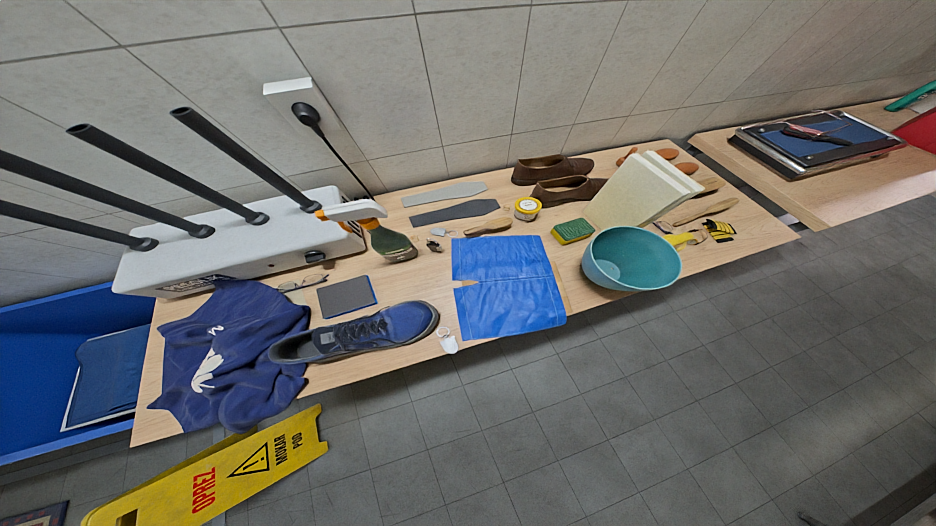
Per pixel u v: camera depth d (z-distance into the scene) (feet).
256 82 1.030
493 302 1.520
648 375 3.814
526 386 3.733
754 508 2.976
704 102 2.091
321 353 1.088
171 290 1.381
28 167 0.798
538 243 1.760
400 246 1.444
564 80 1.488
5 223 1.253
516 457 3.271
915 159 2.380
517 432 3.423
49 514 2.826
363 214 1.066
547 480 3.141
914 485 3.069
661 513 2.962
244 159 1.026
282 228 1.434
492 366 3.878
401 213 1.900
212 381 1.108
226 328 1.288
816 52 1.854
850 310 4.378
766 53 1.721
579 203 1.971
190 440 3.297
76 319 2.184
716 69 1.744
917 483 3.080
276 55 0.962
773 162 2.222
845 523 2.886
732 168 2.351
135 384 2.178
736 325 4.228
